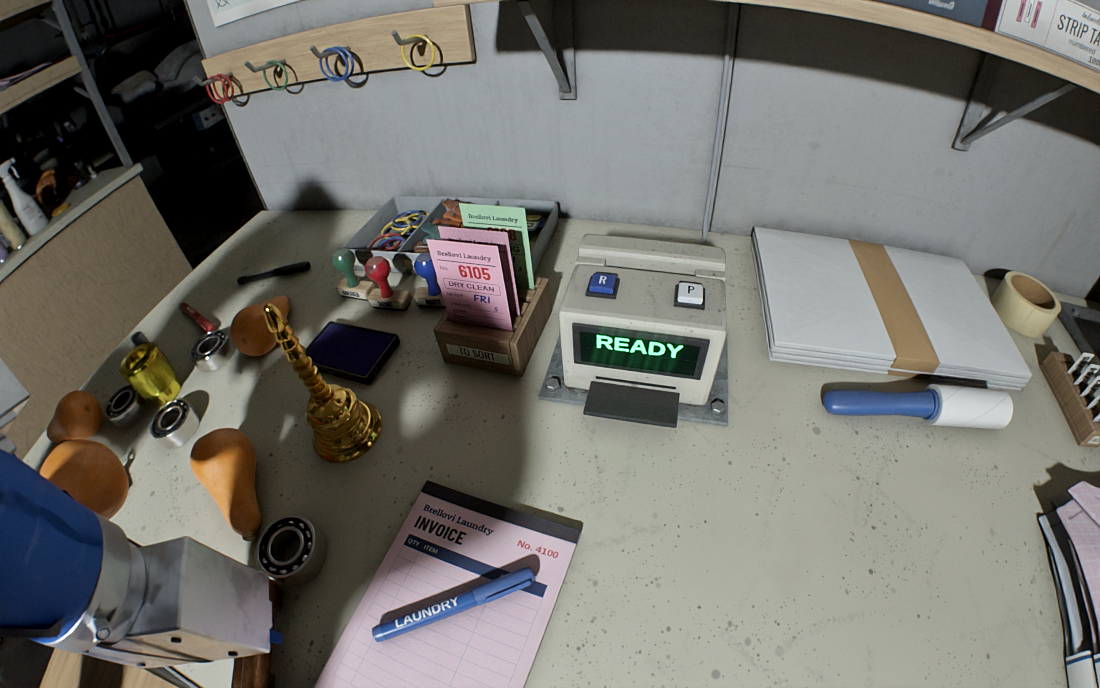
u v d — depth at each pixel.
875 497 0.374
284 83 0.633
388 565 0.354
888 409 0.419
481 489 0.412
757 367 0.497
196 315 0.607
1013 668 0.241
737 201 0.652
